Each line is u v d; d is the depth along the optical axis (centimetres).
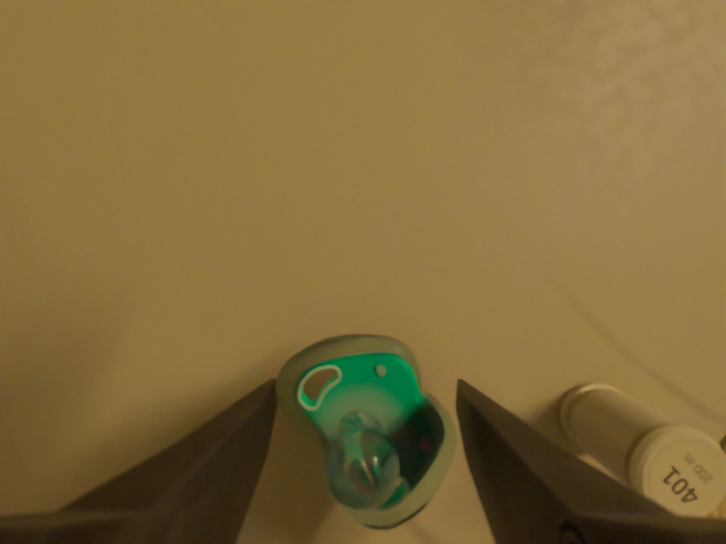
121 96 14.4
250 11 14.5
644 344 15.4
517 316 15.2
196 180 14.6
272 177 14.7
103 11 14.2
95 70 14.3
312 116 14.7
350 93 14.7
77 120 14.3
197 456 7.9
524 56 14.9
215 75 14.5
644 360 15.5
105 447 14.7
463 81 14.9
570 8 14.9
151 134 14.4
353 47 14.6
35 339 14.5
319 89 14.6
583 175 15.1
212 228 14.6
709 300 15.5
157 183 14.5
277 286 14.8
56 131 14.3
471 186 15.0
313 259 14.8
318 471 15.1
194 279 14.7
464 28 14.8
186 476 7.3
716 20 15.2
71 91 14.3
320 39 14.6
